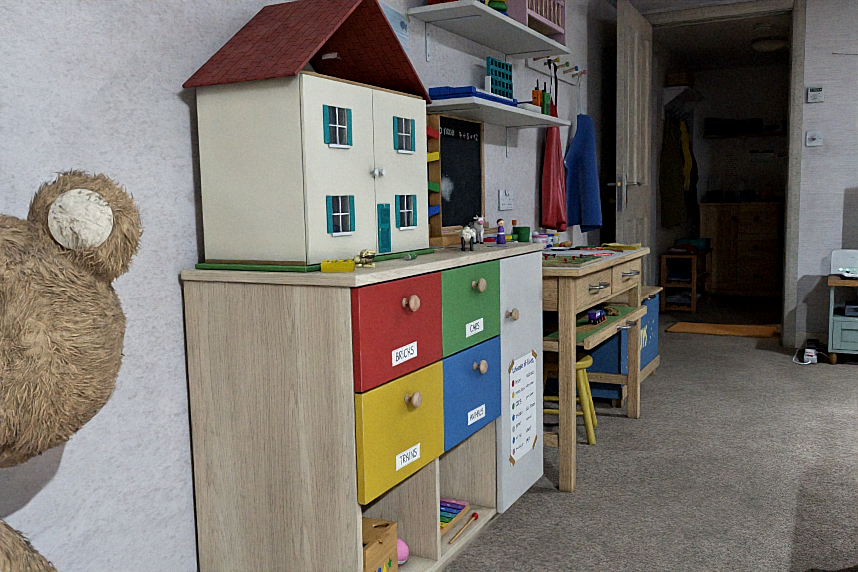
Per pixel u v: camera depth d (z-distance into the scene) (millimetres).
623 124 4214
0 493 1353
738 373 4069
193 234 1737
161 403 1670
